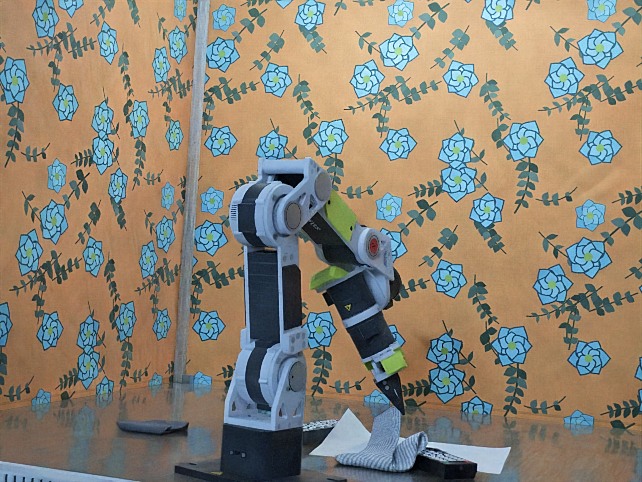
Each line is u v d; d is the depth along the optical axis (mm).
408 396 2118
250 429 1259
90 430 1580
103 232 1992
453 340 2092
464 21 2115
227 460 1277
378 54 2175
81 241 1924
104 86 1971
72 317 1908
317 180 1306
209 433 1621
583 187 2018
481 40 2101
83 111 1910
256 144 2261
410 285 2128
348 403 2097
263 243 1264
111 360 2041
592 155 2015
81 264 1927
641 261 1975
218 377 2266
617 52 2008
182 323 2281
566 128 2035
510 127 2073
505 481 1379
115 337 2051
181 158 2269
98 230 1975
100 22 1948
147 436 1558
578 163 2024
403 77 2154
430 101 2132
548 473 1457
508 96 2077
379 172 2162
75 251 1907
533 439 1766
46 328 1835
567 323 2017
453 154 2110
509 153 2071
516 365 2047
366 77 2182
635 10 2001
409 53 2152
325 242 1414
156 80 2152
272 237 1250
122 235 2057
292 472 1281
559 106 2042
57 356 1870
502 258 2066
